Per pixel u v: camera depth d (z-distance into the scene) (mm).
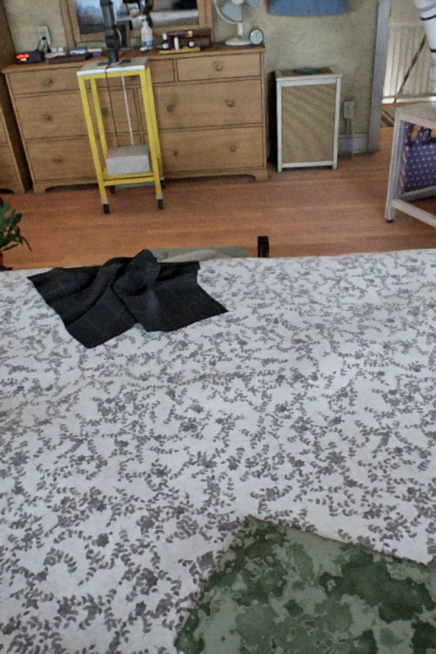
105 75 2854
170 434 575
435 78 2485
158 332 732
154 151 3097
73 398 634
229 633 393
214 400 608
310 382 627
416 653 368
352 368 639
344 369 637
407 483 492
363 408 585
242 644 386
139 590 430
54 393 650
